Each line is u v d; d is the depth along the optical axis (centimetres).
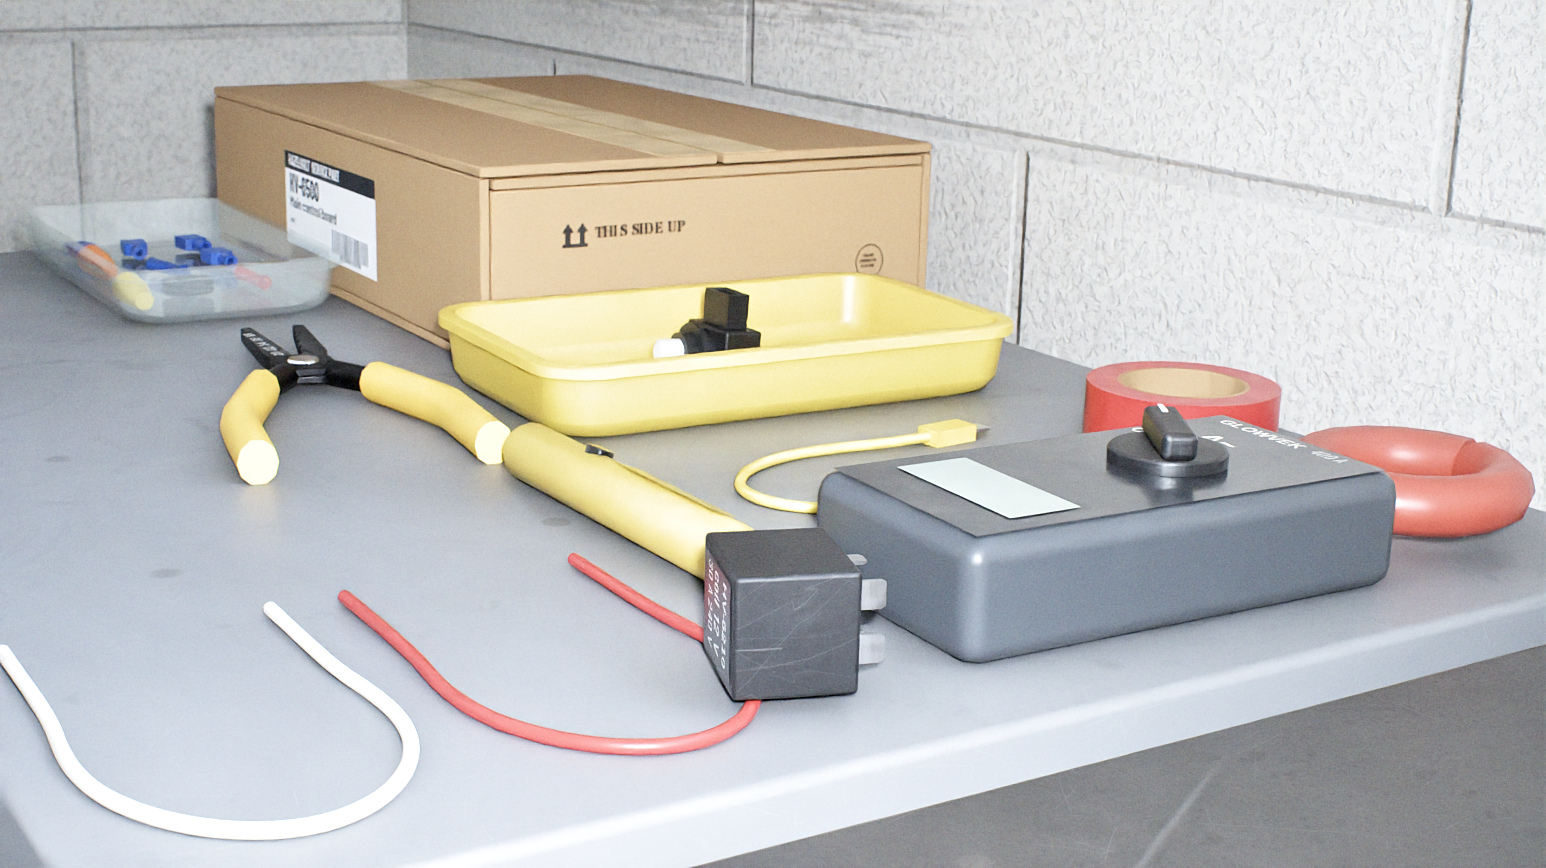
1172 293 74.5
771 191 77.3
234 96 92.1
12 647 45.9
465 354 68.6
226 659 45.6
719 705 43.8
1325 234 68.0
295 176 86.4
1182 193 73.5
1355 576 51.4
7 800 38.8
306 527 54.8
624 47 106.7
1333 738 42.9
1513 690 45.7
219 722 42.2
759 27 95.6
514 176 71.8
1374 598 51.5
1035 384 72.5
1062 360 76.3
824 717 43.3
